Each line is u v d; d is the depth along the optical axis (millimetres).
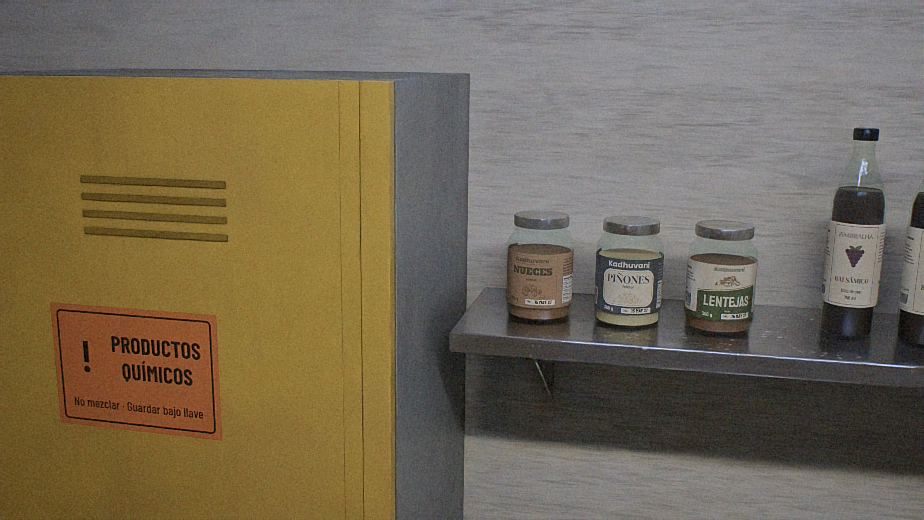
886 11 1330
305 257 1116
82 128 1144
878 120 1363
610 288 1307
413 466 1257
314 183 1094
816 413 1474
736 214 1436
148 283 1170
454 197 1414
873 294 1267
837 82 1364
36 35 1626
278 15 1525
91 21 1598
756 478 1517
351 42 1508
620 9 1408
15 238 1198
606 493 1579
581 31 1427
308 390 1153
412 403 1231
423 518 1334
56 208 1176
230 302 1150
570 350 1257
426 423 1318
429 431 1340
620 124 1445
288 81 1074
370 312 1113
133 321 1186
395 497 1183
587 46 1430
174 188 1134
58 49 1623
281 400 1164
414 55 1491
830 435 1476
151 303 1175
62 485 1266
